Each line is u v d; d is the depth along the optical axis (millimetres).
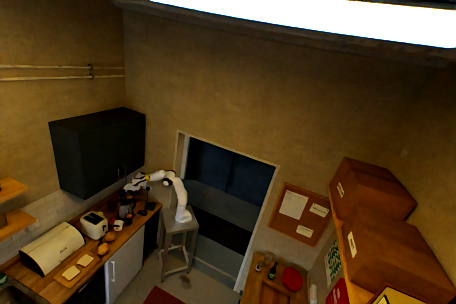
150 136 2537
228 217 4164
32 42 1531
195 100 2139
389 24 263
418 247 934
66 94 1847
